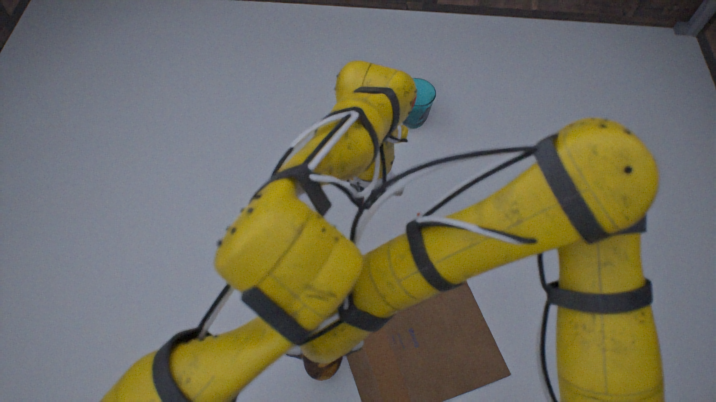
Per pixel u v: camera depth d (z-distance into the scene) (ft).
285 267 1.245
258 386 2.988
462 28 4.531
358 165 1.726
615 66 4.330
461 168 3.780
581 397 1.477
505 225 1.385
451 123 3.991
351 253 1.349
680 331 3.188
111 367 3.026
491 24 4.563
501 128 3.974
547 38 4.486
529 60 4.347
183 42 4.391
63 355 3.056
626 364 1.410
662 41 4.495
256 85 4.156
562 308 1.569
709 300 3.293
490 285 3.324
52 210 3.550
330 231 1.348
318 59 4.312
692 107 4.116
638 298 1.447
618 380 1.408
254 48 4.366
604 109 4.088
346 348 1.770
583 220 1.285
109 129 3.911
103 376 3.000
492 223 1.404
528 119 4.023
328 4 4.639
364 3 4.601
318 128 1.671
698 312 3.252
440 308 3.225
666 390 3.008
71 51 4.320
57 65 4.237
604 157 1.239
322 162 1.558
